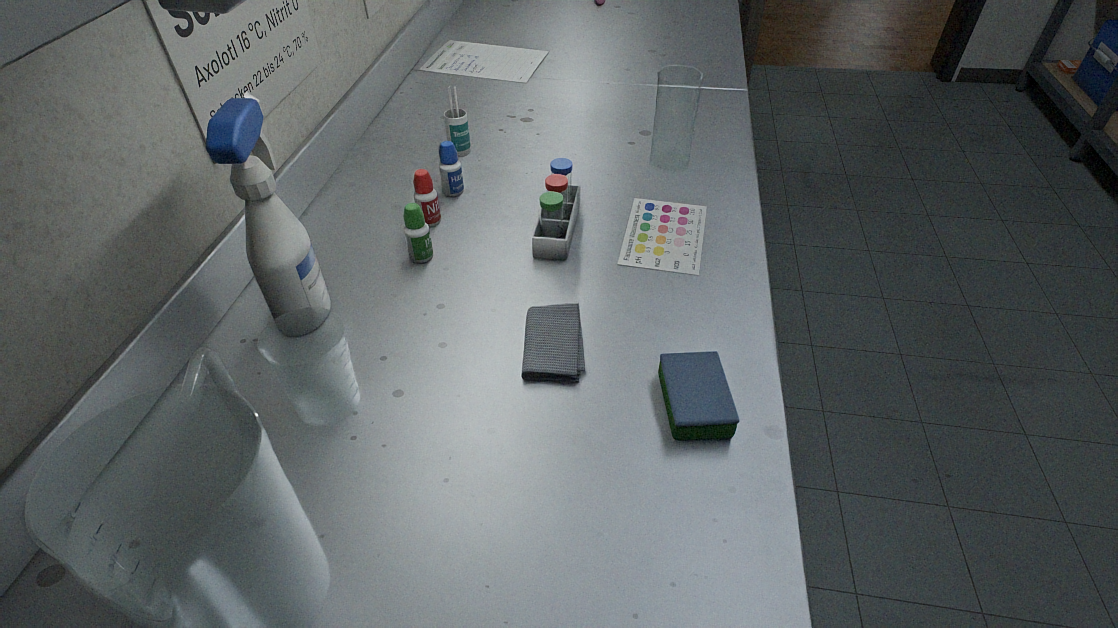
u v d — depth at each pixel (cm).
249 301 76.1
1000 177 261.8
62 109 53.8
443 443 61.6
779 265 222.9
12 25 21.1
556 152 100.6
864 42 361.7
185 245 69.0
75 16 23.2
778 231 237.0
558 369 66.6
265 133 81.0
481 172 96.5
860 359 191.4
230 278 74.7
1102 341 196.5
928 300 209.8
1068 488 160.9
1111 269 220.4
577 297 76.4
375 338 71.6
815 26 379.4
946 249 228.8
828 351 193.8
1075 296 210.9
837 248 229.6
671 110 110.5
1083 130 264.2
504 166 97.7
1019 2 298.6
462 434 62.3
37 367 53.8
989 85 321.2
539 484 58.3
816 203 249.8
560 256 81.0
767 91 319.5
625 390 66.2
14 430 52.5
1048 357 191.9
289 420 63.6
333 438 62.0
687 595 51.2
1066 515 155.7
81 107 55.5
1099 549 149.8
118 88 58.9
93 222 57.6
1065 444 170.1
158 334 64.5
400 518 56.0
